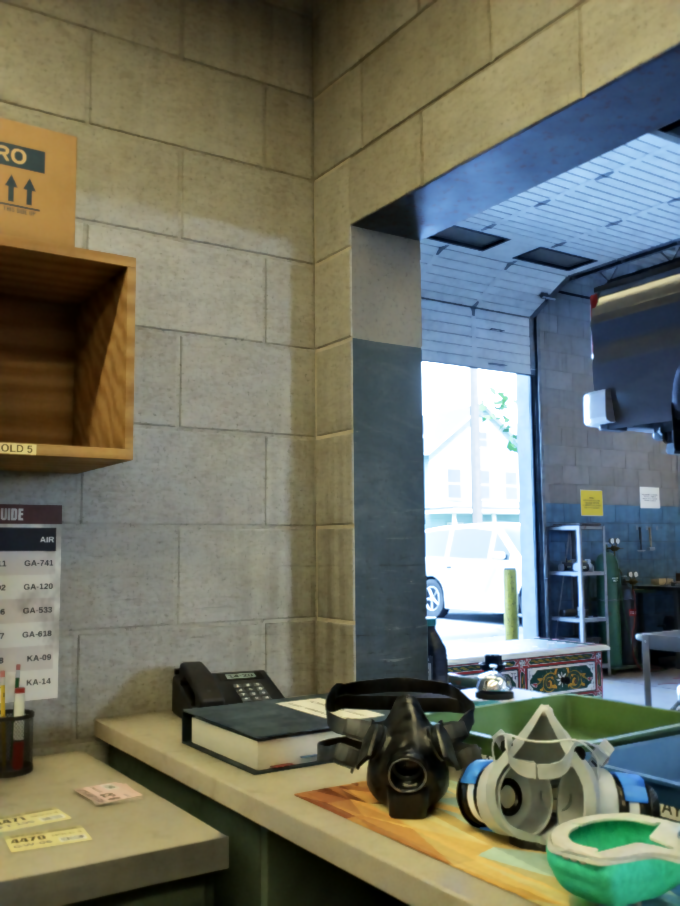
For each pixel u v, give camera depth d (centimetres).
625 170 643.2
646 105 144.0
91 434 162.8
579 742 90.8
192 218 192.1
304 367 204.2
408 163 179.0
